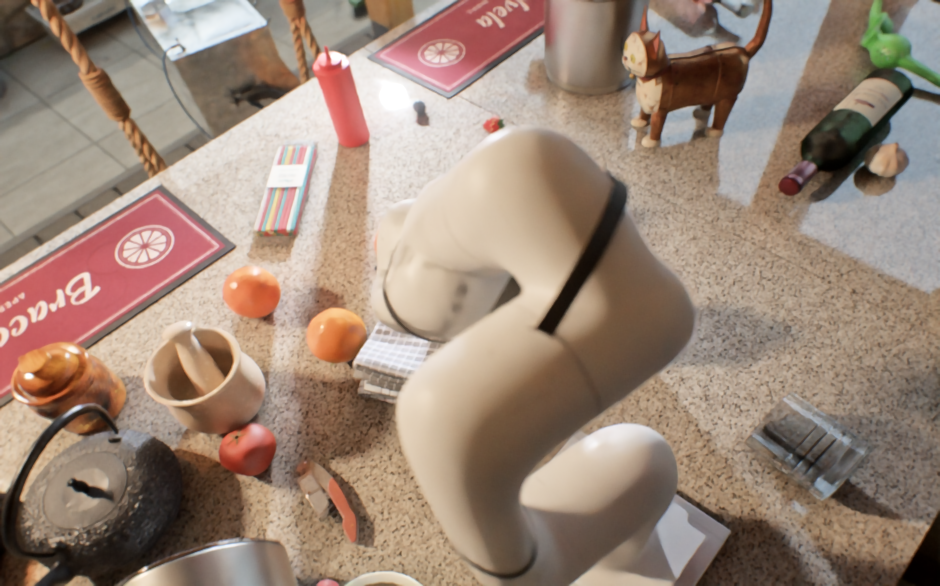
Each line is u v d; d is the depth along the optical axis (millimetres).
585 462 493
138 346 943
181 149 2604
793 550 715
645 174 1066
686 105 1047
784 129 1102
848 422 795
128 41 3089
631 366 341
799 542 720
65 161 2612
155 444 786
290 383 888
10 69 3025
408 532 759
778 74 1186
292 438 840
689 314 355
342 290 974
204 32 1586
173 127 2686
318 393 875
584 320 336
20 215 2448
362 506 781
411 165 1121
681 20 1306
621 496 477
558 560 457
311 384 884
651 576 629
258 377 831
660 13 1325
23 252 2338
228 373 863
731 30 1274
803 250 952
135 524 721
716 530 719
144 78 2904
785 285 919
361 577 692
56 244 1075
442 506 356
